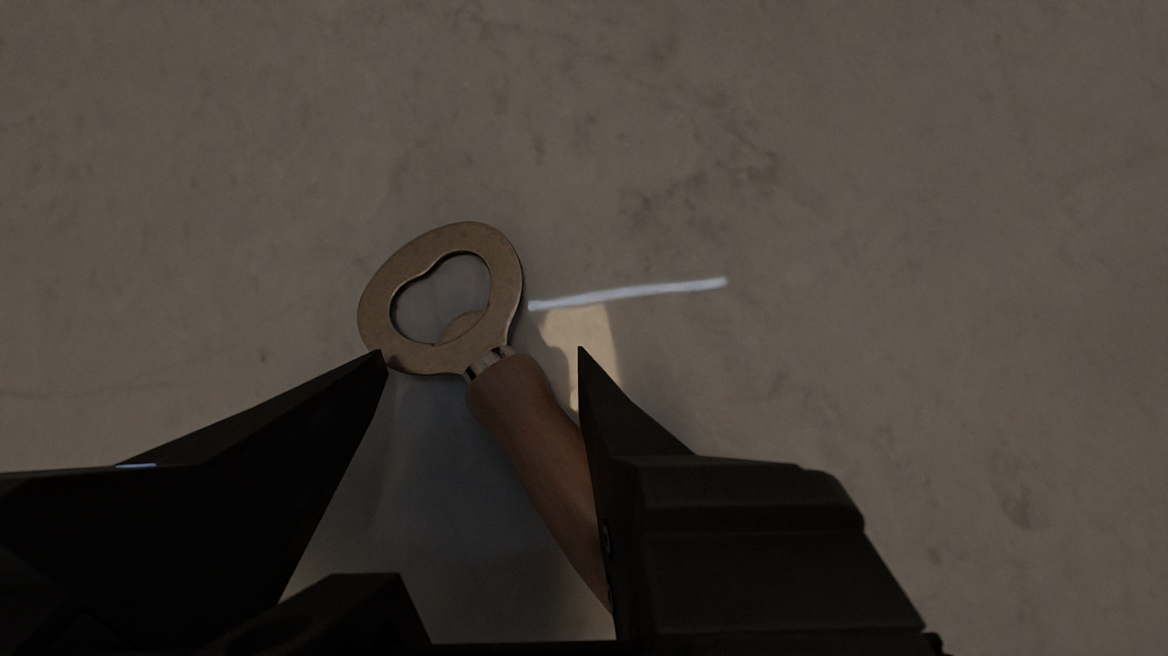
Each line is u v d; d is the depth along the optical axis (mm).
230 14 149
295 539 93
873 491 133
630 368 137
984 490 134
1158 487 135
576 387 136
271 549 87
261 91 146
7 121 143
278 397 95
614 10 151
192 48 147
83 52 146
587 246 141
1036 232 144
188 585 71
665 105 147
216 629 76
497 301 130
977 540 132
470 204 142
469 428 134
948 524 132
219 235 140
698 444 134
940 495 133
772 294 140
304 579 128
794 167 145
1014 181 146
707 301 139
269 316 137
